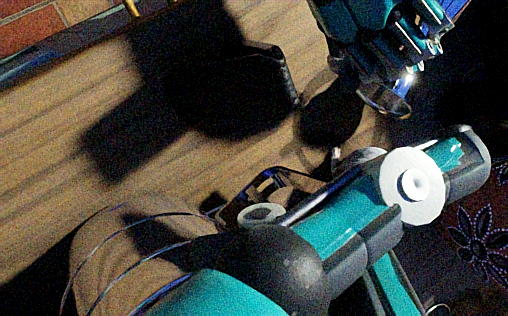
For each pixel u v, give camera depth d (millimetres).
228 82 206
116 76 219
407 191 58
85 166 222
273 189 261
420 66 242
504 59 350
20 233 213
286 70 192
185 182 253
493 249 301
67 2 978
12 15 931
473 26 352
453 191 64
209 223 216
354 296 60
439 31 210
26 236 215
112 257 187
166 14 226
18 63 597
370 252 55
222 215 248
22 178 208
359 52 223
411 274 390
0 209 206
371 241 55
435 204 60
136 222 206
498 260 303
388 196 57
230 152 264
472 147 67
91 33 566
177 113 240
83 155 220
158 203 228
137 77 224
